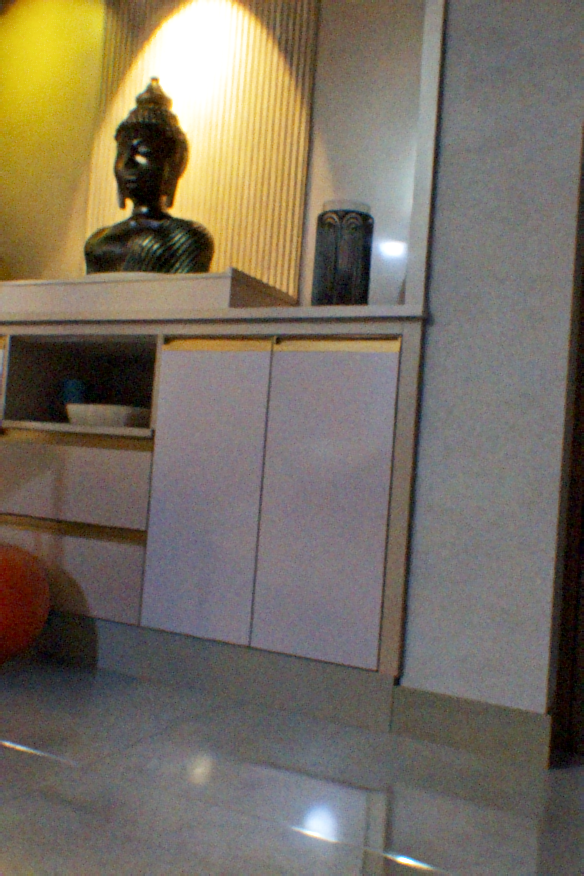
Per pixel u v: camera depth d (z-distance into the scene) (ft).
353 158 7.180
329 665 5.530
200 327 6.112
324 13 7.390
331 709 5.505
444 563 5.263
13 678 5.935
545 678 4.951
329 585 5.536
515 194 5.203
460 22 5.430
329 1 7.375
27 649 6.200
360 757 4.846
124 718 5.234
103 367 8.064
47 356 7.365
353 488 5.501
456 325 5.321
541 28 5.193
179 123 7.247
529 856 3.734
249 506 5.841
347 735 5.225
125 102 8.271
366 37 7.194
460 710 5.127
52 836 3.587
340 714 5.474
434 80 5.420
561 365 5.017
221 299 6.335
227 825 3.821
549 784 4.639
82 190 8.514
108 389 8.151
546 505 5.008
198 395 6.085
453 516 5.255
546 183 5.122
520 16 5.256
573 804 4.376
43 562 6.642
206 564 5.968
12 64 9.063
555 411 5.017
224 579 5.895
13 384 7.018
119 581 6.300
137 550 6.243
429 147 5.408
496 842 3.852
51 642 6.591
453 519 5.254
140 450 6.286
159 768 4.449
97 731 4.957
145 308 6.648
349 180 7.184
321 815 4.005
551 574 4.971
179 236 6.829
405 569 5.336
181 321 6.190
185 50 7.982
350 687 5.455
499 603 5.096
